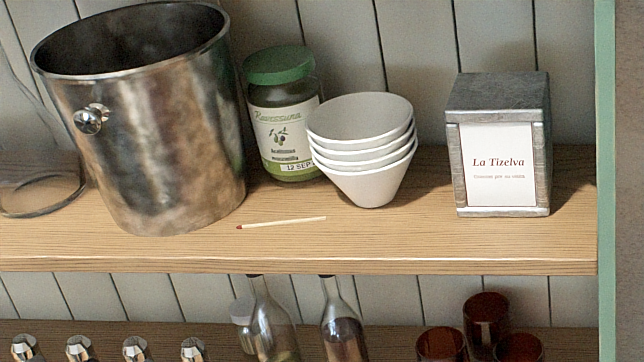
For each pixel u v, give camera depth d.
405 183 0.968
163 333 1.211
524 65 0.976
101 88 0.784
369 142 0.852
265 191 0.969
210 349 1.178
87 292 1.214
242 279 1.179
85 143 0.833
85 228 0.922
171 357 1.168
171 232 0.897
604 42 0.705
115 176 0.850
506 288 1.155
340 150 0.860
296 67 0.903
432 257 0.848
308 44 0.979
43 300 1.230
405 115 0.912
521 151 0.858
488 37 0.960
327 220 0.912
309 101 0.925
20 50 1.008
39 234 0.917
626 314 1.223
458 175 0.874
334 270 0.863
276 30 0.972
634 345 1.254
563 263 0.838
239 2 0.957
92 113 0.775
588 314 1.170
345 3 0.949
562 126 1.015
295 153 0.943
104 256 0.876
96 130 0.783
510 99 0.847
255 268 0.868
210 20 0.927
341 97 0.934
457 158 0.863
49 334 1.219
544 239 0.864
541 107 0.830
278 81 0.900
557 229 0.878
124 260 0.875
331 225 0.904
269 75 0.895
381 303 1.185
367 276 1.161
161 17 0.943
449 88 0.998
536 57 0.982
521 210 0.893
